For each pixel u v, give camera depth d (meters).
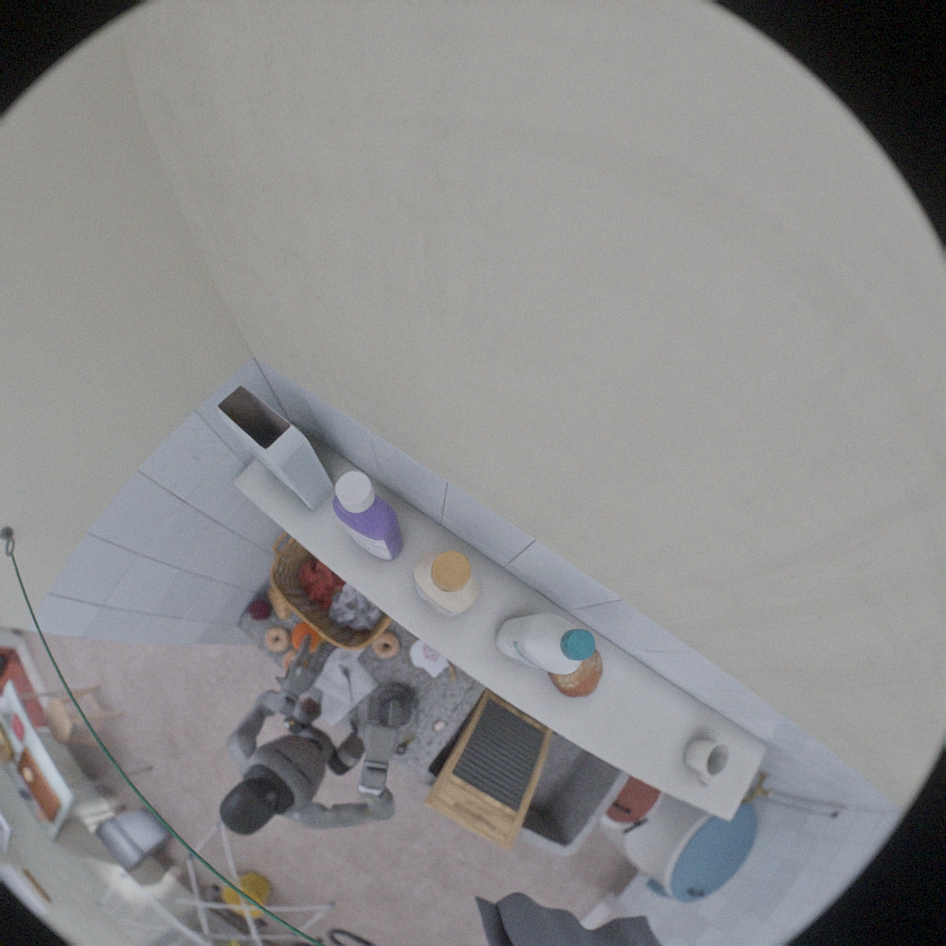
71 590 0.441
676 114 0.062
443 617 0.598
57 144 0.103
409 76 0.099
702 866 0.678
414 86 0.103
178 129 0.177
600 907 1.128
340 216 0.209
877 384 0.072
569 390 0.223
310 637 0.931
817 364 0.095
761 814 0.813
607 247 0.132
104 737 1.471
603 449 0.245
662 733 0.504
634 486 0.252
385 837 1.410
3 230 0.117
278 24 0.072
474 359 0.259
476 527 0.556
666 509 0.245
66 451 0.347
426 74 0.095
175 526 0.632
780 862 0.476
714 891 0.596
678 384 0.164
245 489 0.689
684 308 0.130
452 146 0.128
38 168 0.105
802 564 0.173
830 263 0.062
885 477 0.089
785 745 0.401
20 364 0.229
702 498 0.210
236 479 0.698
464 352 0.259
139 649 1.749
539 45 0.063
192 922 0.790
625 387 0.191
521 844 1.387
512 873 1.304
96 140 0.141
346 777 1.550
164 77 0.113
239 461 0.707
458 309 0.226
